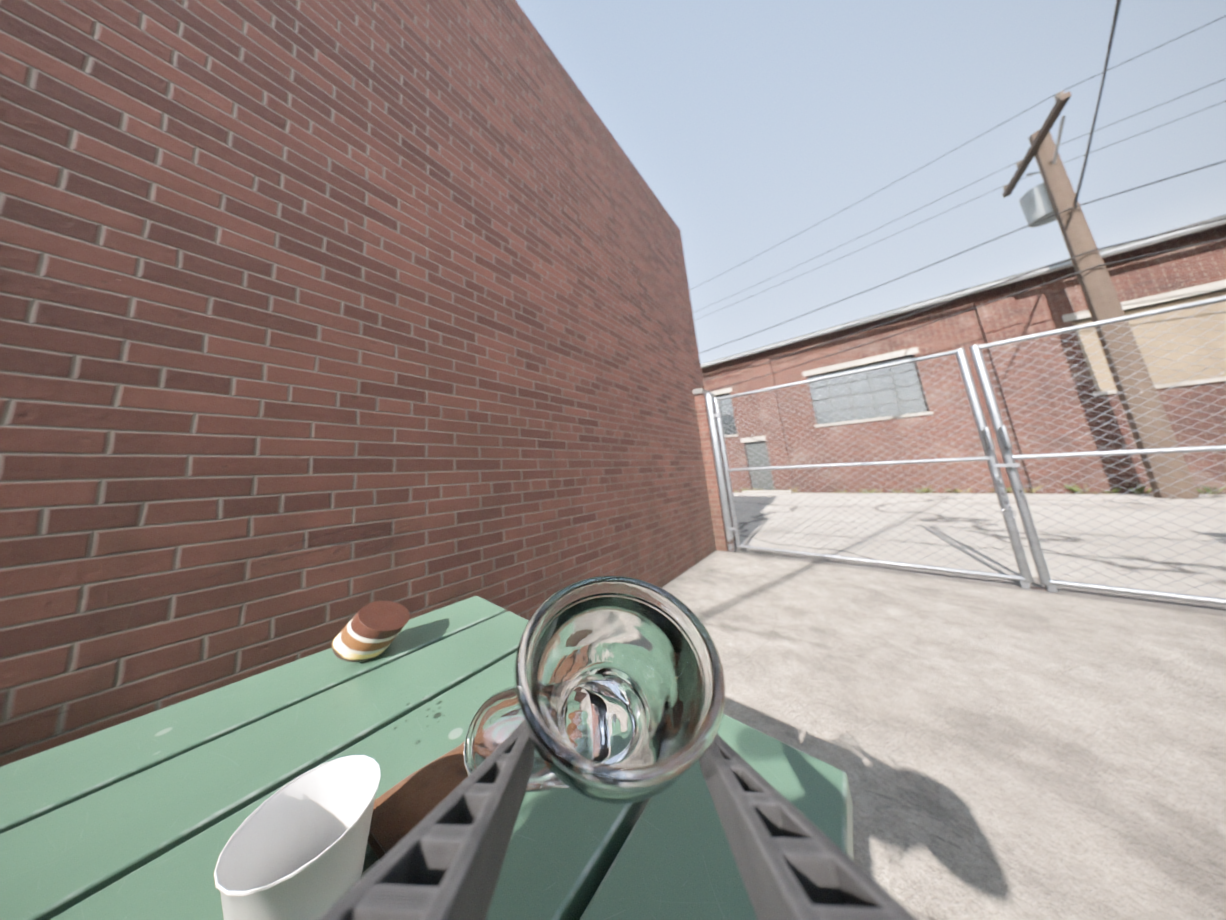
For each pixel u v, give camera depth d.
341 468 0.878
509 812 0.057
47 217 0.596
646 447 2.255
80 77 0.652
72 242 0.612
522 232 1.622
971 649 1.264
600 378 1.950
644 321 2.591
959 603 1.665
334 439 0.876
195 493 0.676
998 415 1.898
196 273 0.730
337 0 1.089
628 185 2.816
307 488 0.816
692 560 2.528
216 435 0.712
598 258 2.181
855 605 1.700
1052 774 0.758
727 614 1.668
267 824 0.205
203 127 0.780
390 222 1.101
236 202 0.803
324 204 0.954
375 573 0.897
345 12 1.103
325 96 1.007
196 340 0.713
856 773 0.784
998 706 0.971
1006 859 0.603
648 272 2.834
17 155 0.583
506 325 1.432
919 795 0.726
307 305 0.880
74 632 0.549
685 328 3.364
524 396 1.444
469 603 0.696
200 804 0.275
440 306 1.194
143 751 0.336
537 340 1.573
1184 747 0.810
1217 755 0.785
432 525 1.038
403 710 0.379
